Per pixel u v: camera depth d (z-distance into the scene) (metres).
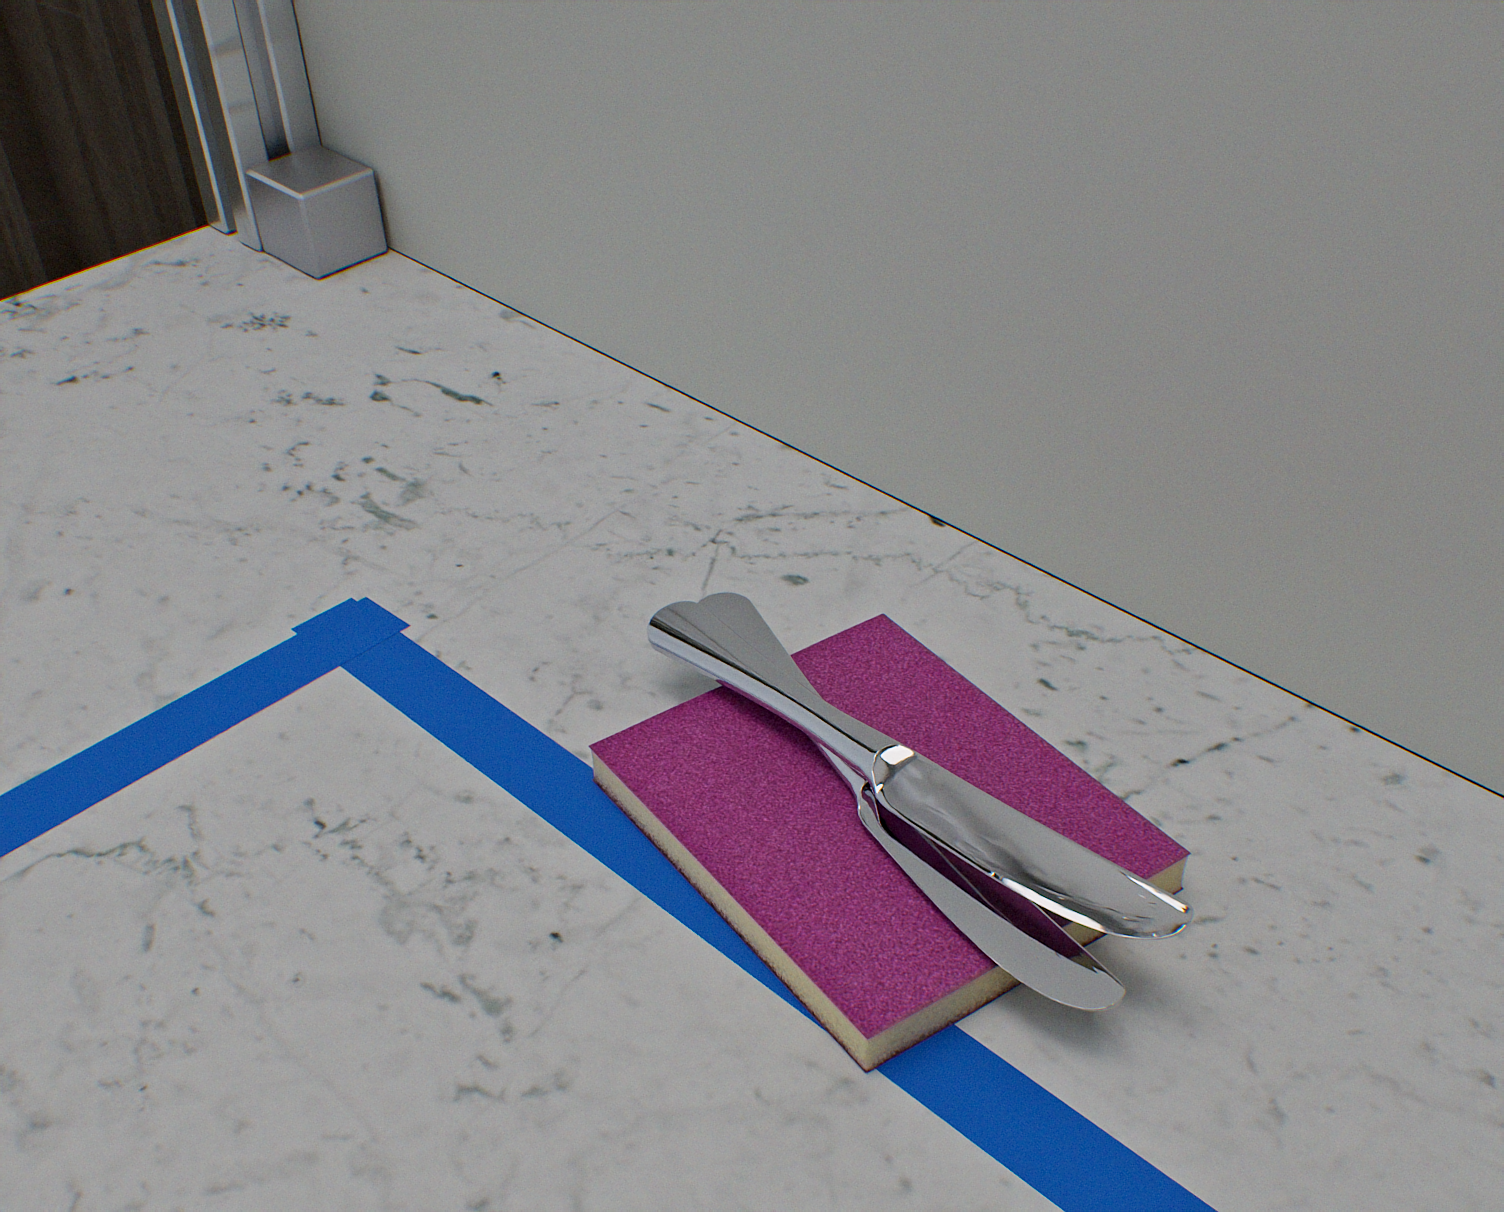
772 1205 0.349
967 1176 0.353
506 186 0.618
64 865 0.431
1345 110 0.374
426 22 0.604
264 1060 0.382
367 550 0.534
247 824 0.441
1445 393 0.390
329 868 0.428
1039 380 0.478
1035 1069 0.374
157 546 0.540
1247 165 0.398
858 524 0.537
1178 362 0.440
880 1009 0.372
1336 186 0.385
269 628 0.505
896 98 0.465
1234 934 0.402
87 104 0.974
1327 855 0.421
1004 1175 0.353
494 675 0.485
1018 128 0.440
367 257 0.691
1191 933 0.403
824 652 0.468
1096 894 0.376
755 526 0.538
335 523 0.547
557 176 0.593
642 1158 0.359
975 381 0.496
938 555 0.523
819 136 0.493
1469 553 0.406
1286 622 0.457
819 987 0.377
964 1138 0.360
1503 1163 0.352
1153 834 0.410
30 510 0.558
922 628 0.495
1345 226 0.388
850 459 0.554
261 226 0.690
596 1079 0.375
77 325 0.656
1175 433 0.452
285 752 0.462
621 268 0.593
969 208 0.465
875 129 0.476
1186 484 0.458
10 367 0.632
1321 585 0.442
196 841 0.436
